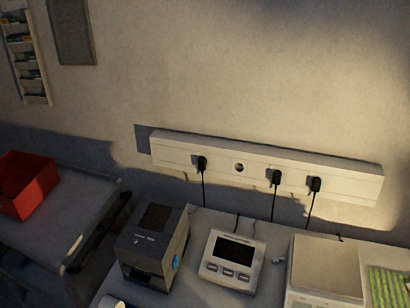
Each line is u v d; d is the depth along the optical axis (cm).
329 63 83.1
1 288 183.2
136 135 128.2
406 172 88.5
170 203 99.2
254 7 83.9
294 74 89.3
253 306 84.1
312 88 89.1
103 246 149.0
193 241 106.9
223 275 90.0
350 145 92.9
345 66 81.5
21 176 141.1
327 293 76.0
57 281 130.8
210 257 94.3
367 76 80.0
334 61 82.2
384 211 99.1
